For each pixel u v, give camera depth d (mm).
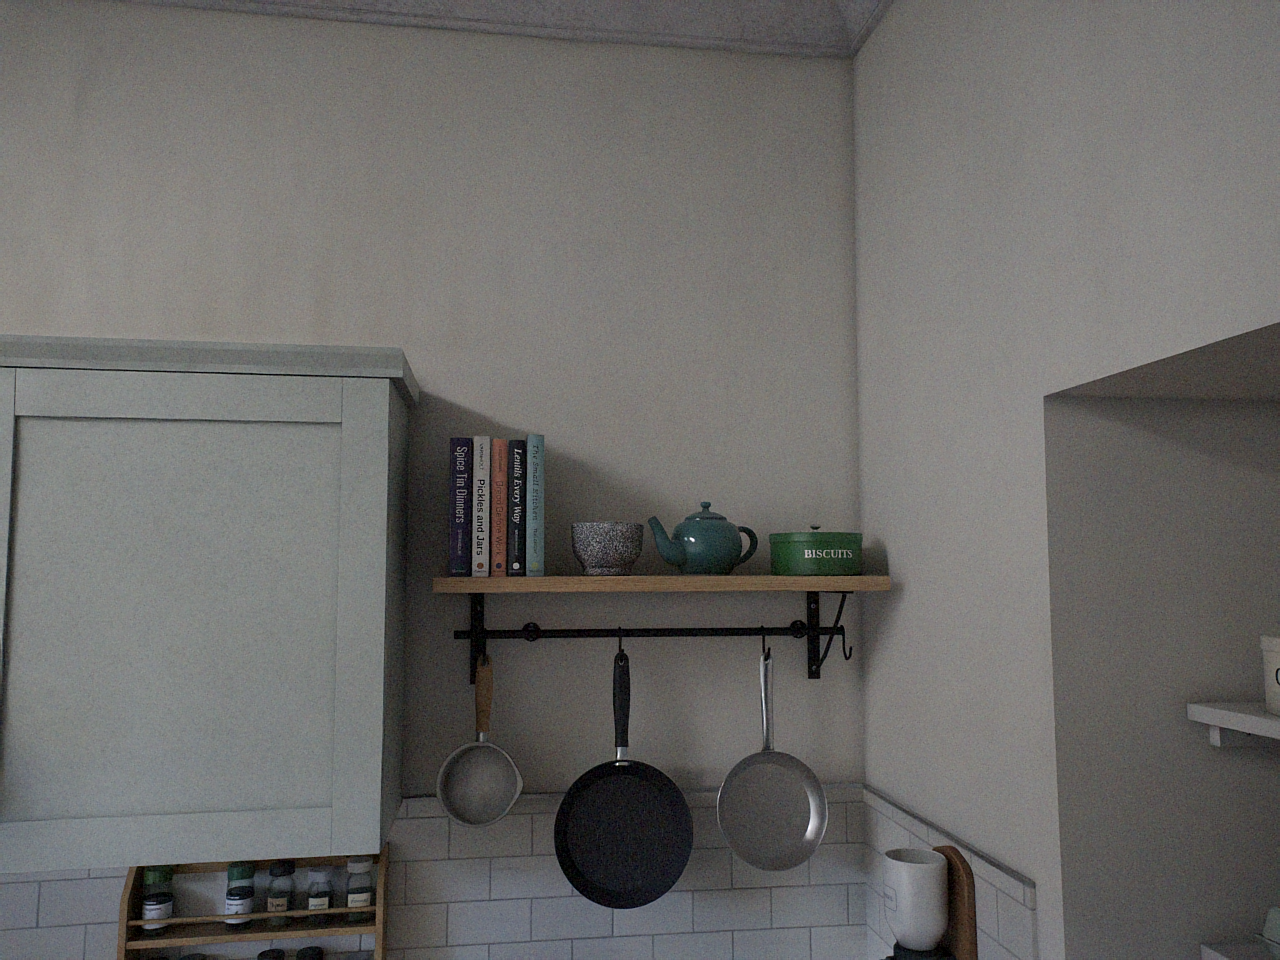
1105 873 1292
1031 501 1357
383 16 1920
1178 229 1075
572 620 1898
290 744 1505
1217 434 1361
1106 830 1297
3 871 1433
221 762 1490
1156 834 1306
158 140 1860
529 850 1848
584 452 1925
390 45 1933
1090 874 1289
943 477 1622
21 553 1474
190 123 1870
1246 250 980
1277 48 949
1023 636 1375
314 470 1540
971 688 1522
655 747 1902
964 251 1560
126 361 1503
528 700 1875
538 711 1876
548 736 1876
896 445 1814
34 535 1478
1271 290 948
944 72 1641
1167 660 1326
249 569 1516
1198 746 1323
